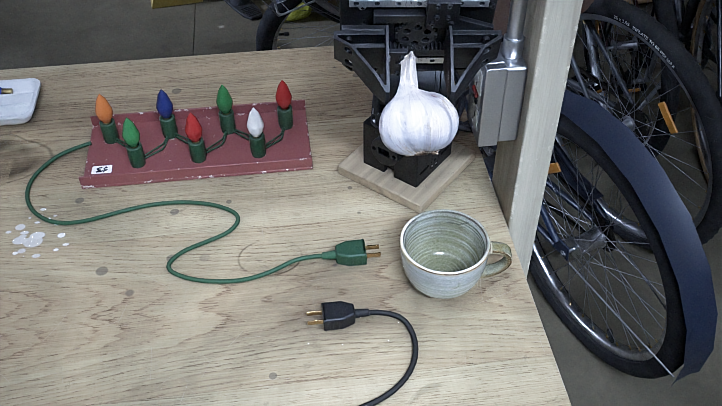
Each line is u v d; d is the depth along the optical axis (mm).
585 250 1693
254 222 1011
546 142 920
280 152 1102
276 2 2147
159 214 1022
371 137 1030
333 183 1062
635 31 1749
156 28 2946
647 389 1833
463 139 1126
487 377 844
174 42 2879
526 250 1043
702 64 2382
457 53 596
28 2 3084
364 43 603
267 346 874
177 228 1004
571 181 1787
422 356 864
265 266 957
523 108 902
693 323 1457
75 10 3040
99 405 822
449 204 1032
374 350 869
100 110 1077
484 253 885
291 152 1102
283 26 2952
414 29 603
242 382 841
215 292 929
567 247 1700
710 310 1461
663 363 1592
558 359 1893
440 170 1057
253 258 967
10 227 1006
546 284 1980
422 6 585
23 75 1243
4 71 1251
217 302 918
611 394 1823
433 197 1029
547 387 835
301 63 1263
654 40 1706
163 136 1128
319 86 1219
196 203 1031
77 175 1076
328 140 1126
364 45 589
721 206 1755
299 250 976
